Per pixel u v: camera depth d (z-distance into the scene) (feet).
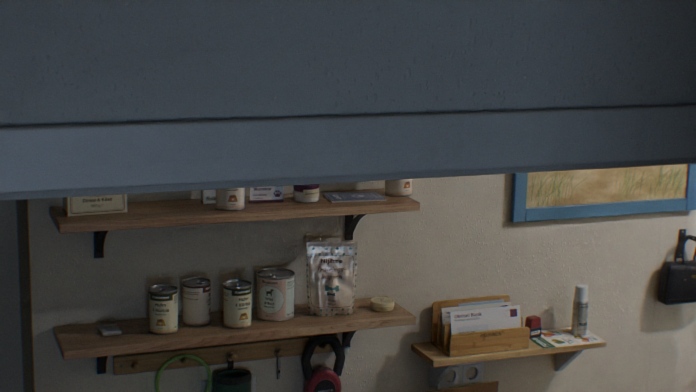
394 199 9.874
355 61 4.102
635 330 11.685
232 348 10.093
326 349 10.233
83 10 3.732
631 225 11.404
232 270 10.004
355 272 9.987
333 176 4.194
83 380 9.729
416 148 4.199
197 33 3.880
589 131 4.447
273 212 9.318
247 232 9.982
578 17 4.388
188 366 9.980
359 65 4.111
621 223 11.357
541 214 10.922
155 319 9.363
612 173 11.151
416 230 10.564
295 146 4.031
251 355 10.171
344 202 9.713
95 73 3.787
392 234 10.485
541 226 11.034
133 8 3.788
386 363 10.736
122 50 3.803
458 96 4.276
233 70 3.950
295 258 10.192
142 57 3.831
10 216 10.274
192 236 9.812
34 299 9.441
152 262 9.733
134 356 9.788
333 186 10.181
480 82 4.296
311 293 9.944
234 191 9.280
